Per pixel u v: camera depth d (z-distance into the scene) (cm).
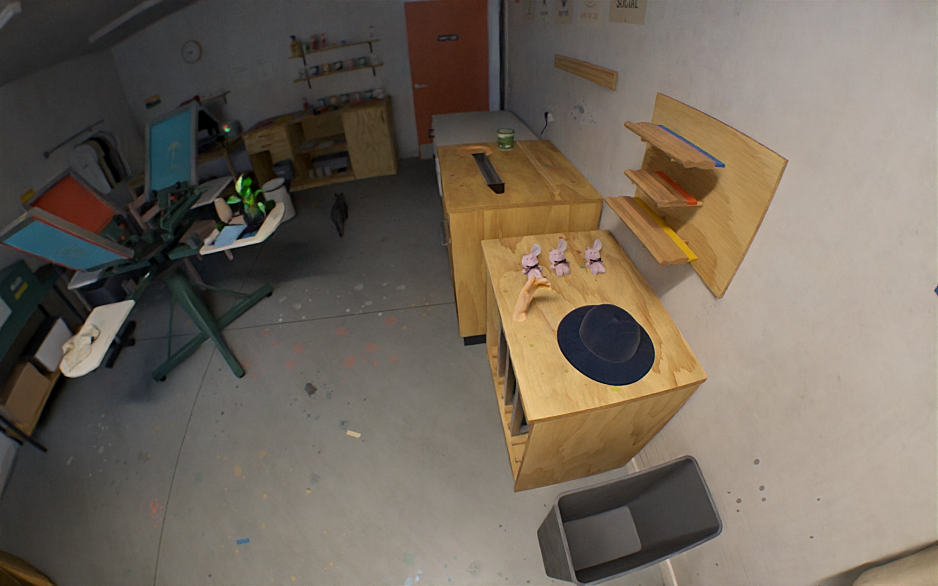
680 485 97.7
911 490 23.9
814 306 52.7
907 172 26.4
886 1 16.8
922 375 26.3
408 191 360.6
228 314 219.5
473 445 162.7
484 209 144.4
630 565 79.3
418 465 155.3
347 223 318.3
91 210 133.6
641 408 95.0
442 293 242.6
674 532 97.6
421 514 137.6
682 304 103.9
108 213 145.6
